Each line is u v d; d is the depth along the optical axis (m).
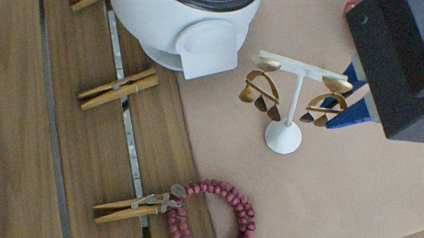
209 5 0.497
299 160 0.582
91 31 0.619
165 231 0.561
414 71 0.344
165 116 0.593
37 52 0.612
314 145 0.587
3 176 0.574
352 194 0.573
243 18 0.523
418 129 0.435
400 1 0.345
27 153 0.581
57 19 0.623
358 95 0.602
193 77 0.576
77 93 0.599
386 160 0.583
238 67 0.609
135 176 1.359
